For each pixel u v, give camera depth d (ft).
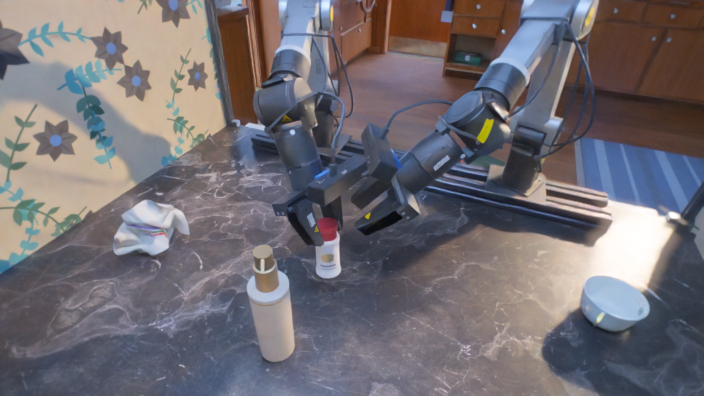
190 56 3.285
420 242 2.580
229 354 1.900
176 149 3.398
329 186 1.647
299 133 1.776
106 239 2.560
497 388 1.781
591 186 7.687
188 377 1.803
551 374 1.840
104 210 2.810
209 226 2.682
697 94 10.551
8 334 1.973
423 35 14.397
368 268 2.381
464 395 1.753
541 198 2.752
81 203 2.681
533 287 2.276
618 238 2.641
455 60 13.087
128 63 2.755
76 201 2.643
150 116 3.049
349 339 1.978
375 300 2.182
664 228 2.734
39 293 2.189
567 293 2.243
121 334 1.982
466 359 1.897
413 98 11.373
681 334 2.030
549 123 2.464
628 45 10.574
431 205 2.916
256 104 1.764
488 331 2.028
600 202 2.785
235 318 2.071
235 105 7.702
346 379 1.806
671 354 1.935
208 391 1.751
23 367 1.831
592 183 7.776
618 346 1.967
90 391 1.743
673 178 7.972
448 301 2.184
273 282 1.596
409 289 2.251
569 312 2.134
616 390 1.782
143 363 1.856
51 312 2.086
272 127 1.786
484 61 13.315
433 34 14.235
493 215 2.827
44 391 1.741
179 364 1.854
